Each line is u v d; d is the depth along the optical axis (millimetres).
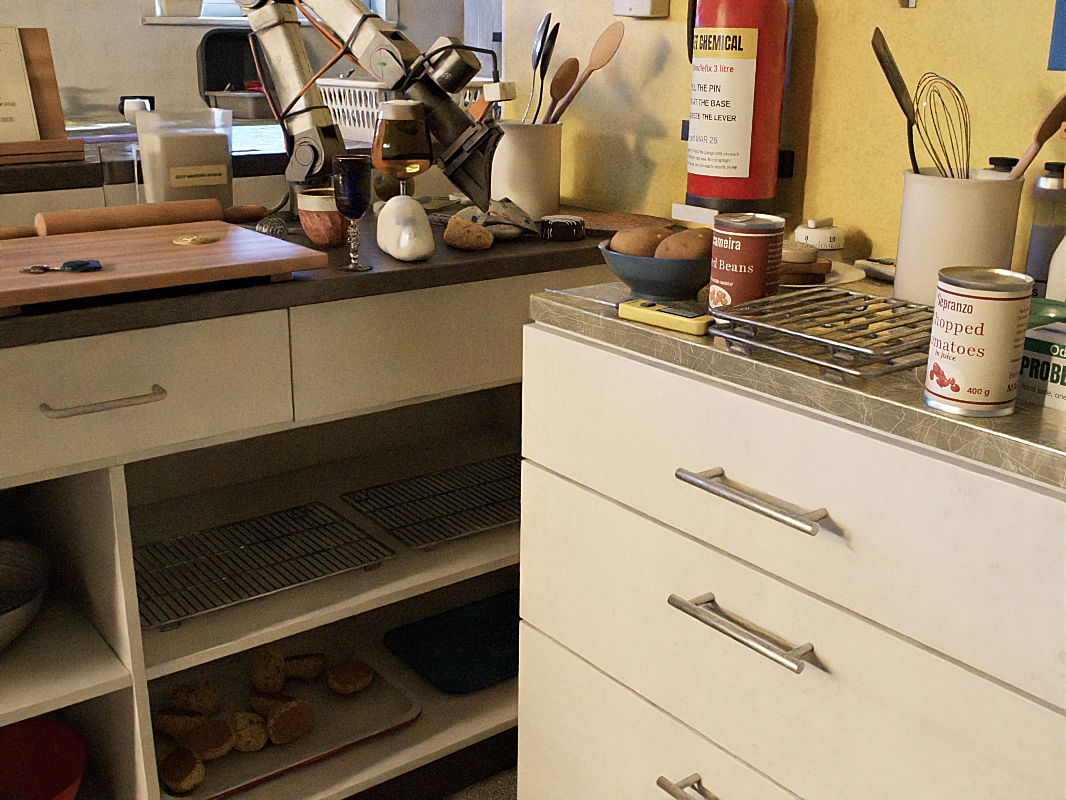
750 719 1136
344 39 1657
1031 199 1369
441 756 1773
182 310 1285
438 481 2045
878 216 1550
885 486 955
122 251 1390
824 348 1029
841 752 1046
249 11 1695
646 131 1880
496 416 2336
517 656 2033
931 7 1428
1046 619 855
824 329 1099
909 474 933
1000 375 895
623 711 1303
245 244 1446
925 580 938
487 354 1601
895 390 973
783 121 1650
